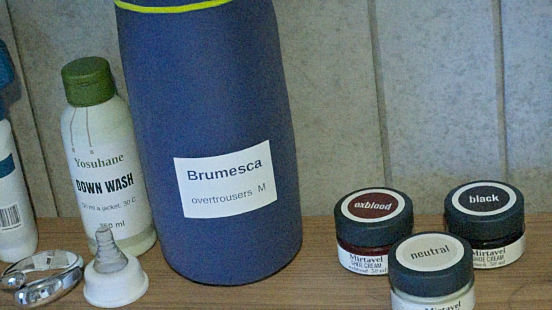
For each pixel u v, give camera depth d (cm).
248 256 89.6
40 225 104.4
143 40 82.6
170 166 86.6
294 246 92.5
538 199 96.0
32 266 97.6
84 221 96.8
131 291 92.1
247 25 82.2
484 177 95.9
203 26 80.9
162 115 84.7
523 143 93.7
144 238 97.5
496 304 86.3
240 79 83.0
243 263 89.8
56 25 96.1
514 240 88.9
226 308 90.1
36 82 99.1
